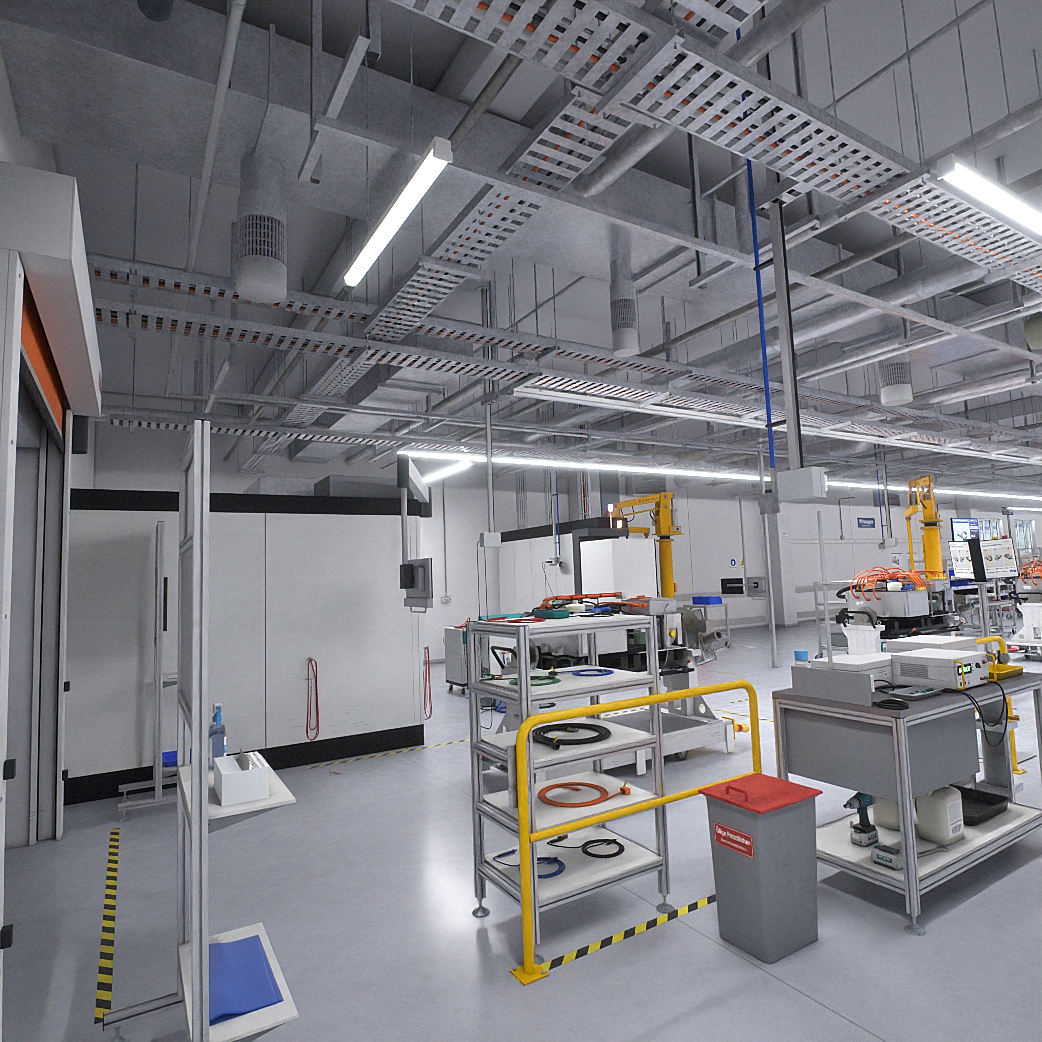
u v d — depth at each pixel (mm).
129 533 4976
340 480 5888
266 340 4635
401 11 3370
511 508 13101
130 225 5261
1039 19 3526
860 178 2916
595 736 2923
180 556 2368
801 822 2607
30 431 3720
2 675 2132
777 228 3093
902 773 2693
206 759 1768
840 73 3902
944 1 3402
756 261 3222
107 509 4913
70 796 4626
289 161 3484
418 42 3574
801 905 2576
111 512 4928
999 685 3150
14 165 2256
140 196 4876
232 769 1922
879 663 3230
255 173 3393
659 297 7071
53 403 3723
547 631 2731
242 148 3361
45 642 4079
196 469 1827
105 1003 2359
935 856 2923
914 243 6041
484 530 12735
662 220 4339
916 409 8765
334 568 5763
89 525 4846
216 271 6102
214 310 6698
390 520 6075
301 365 7954
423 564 5308
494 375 5654
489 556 12735
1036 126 4424
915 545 20761
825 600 3031
